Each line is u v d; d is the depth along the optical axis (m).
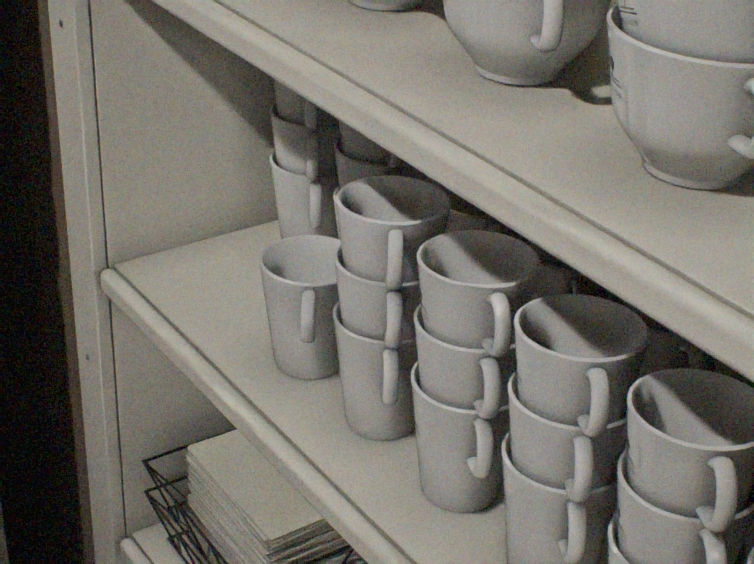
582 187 0.699
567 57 0.802
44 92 1.269
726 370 0.896
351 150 1.127
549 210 0.676
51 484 1.603
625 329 0.842
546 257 0.984
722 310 0.596
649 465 0.740
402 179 0.992
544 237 0.678
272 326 1.080
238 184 1.293
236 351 1.128
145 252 1.264
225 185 1.284
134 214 1.238
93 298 1.257
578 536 0.814
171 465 1.404
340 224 0.954
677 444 0.718
